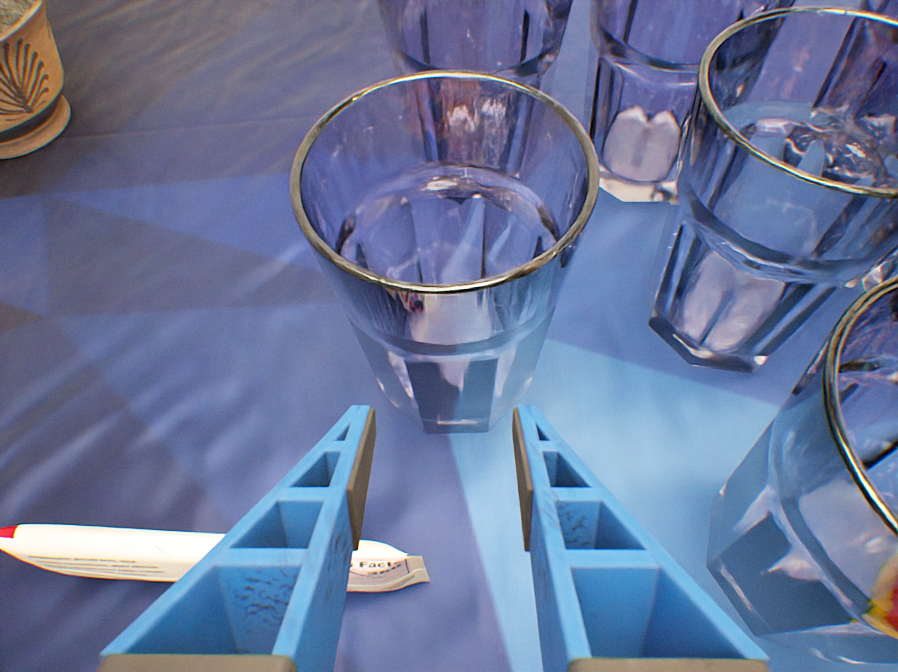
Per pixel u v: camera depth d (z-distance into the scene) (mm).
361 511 114
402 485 250
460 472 252
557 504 100
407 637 220
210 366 284
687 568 229
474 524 240
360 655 218
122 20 439
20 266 321
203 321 297
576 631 75
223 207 337
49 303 307
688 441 255
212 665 71
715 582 226
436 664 215
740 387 267
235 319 297
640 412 262
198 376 281
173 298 305
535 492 102
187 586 83
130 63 411
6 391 281
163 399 275
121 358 288
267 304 301
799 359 273
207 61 409
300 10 436
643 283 298
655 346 279
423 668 215
